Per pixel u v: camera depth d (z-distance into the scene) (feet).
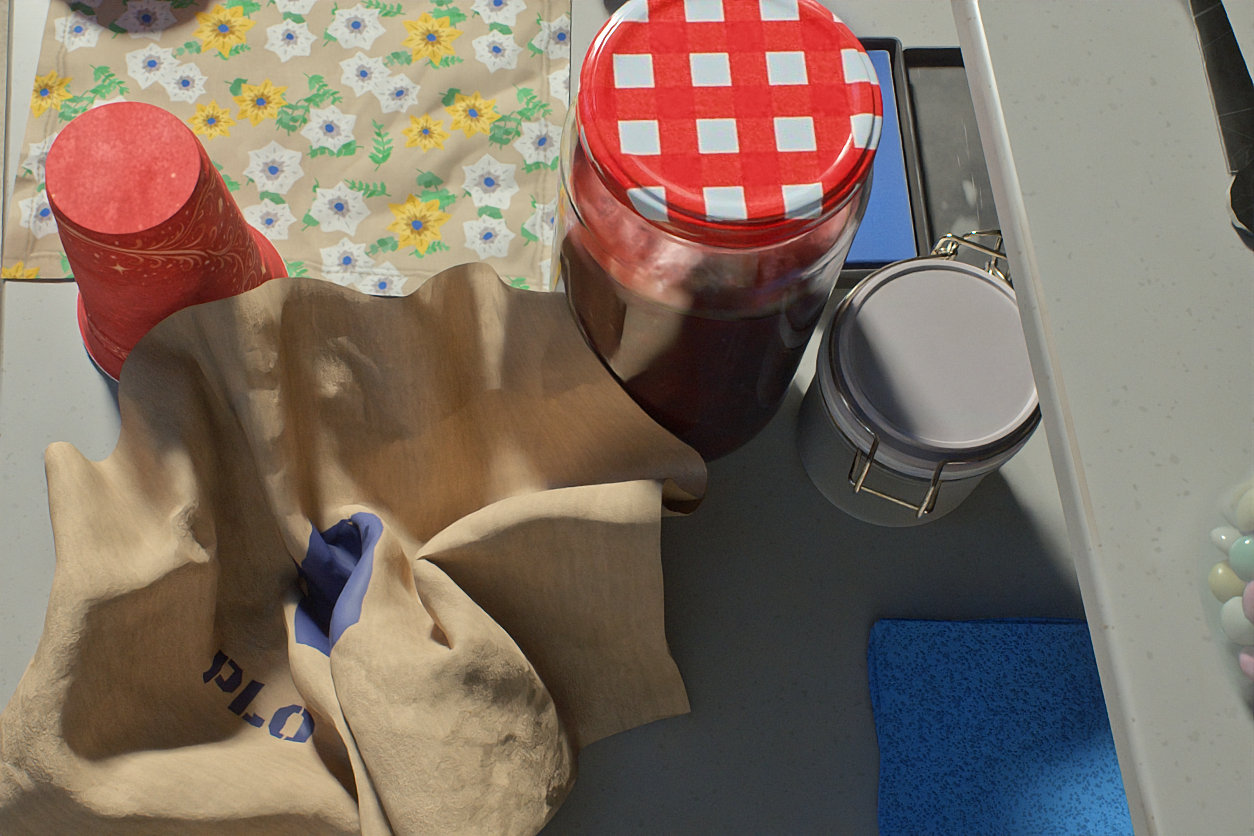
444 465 1.906
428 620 1.783
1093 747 1.866
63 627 1.625
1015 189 1.372
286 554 1.899
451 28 2.213
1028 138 1.388
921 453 1.746
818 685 1.916
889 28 2.273
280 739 1.805
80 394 1.981
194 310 1.784
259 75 2.164
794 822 1.855
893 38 2.204
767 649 1.928
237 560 1.879
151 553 1.709
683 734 1.882
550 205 2.124
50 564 1.900
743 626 1.936
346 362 1.878
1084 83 1.414
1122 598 1.240
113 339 1.909
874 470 1.806
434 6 2.224
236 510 1.868
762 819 1.853
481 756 1.610
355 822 1.708
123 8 2.186
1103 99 1.409
